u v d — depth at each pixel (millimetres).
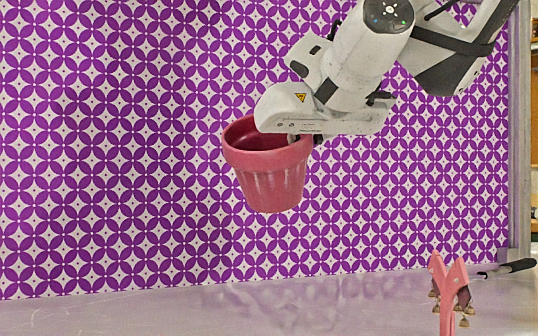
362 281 1887
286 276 1935
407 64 1266
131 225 1749
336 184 2005
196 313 1478
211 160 1841
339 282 1871
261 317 1440
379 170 2068
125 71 1744
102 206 1718
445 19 1247
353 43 1193
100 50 1717
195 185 1822
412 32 1238
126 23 1745
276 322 1394
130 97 1749
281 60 1930
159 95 1781
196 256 1823
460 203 2199
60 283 1675
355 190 2032
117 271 1734
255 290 1750
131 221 1749
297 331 1319
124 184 1742
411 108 2118
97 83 1714
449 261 2179
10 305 1561
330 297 1659
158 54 1780
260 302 1597
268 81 1913
